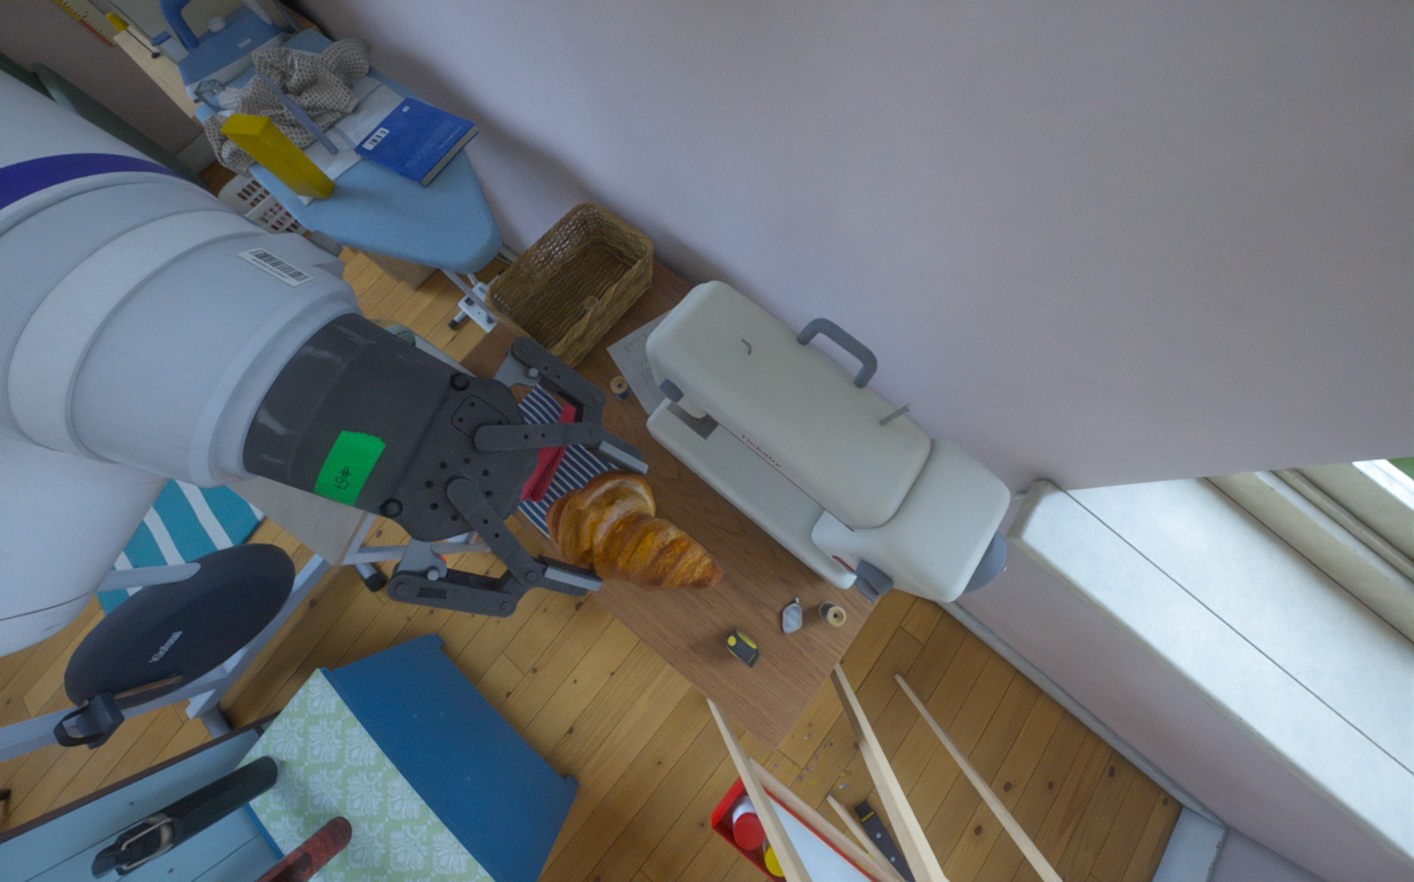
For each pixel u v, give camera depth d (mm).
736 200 443
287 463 108
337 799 705
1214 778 741
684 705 1142
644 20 318
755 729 489
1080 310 268
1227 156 159
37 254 65
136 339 76
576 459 579
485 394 164
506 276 553
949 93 222
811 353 313
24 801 1032
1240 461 257
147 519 1279
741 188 421
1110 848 1006
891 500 284
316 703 752
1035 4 166
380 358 123
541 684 1157
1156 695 643
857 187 324
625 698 1148
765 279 535
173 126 1583
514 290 583
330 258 127
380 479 123
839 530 372
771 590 535
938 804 1056
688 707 1141
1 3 1065
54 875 484
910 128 255
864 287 417
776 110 313
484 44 494
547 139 603
